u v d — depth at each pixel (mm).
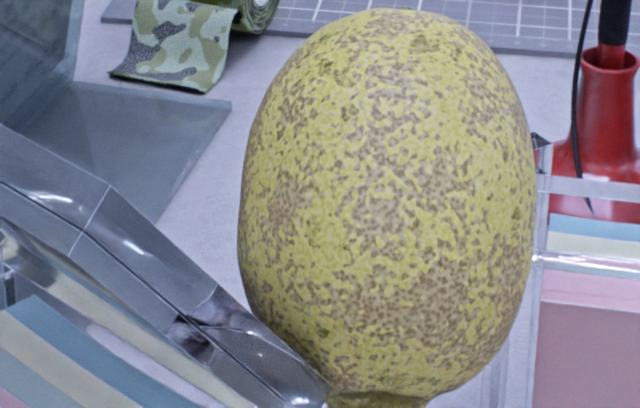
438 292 355
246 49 761
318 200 357
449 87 362
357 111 360
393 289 354
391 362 361
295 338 367
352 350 360
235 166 659
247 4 746
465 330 362
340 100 362
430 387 370
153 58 742
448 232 354
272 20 784
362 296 355
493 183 361
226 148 672
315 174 359
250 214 374
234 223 618
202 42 735
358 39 373
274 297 368
